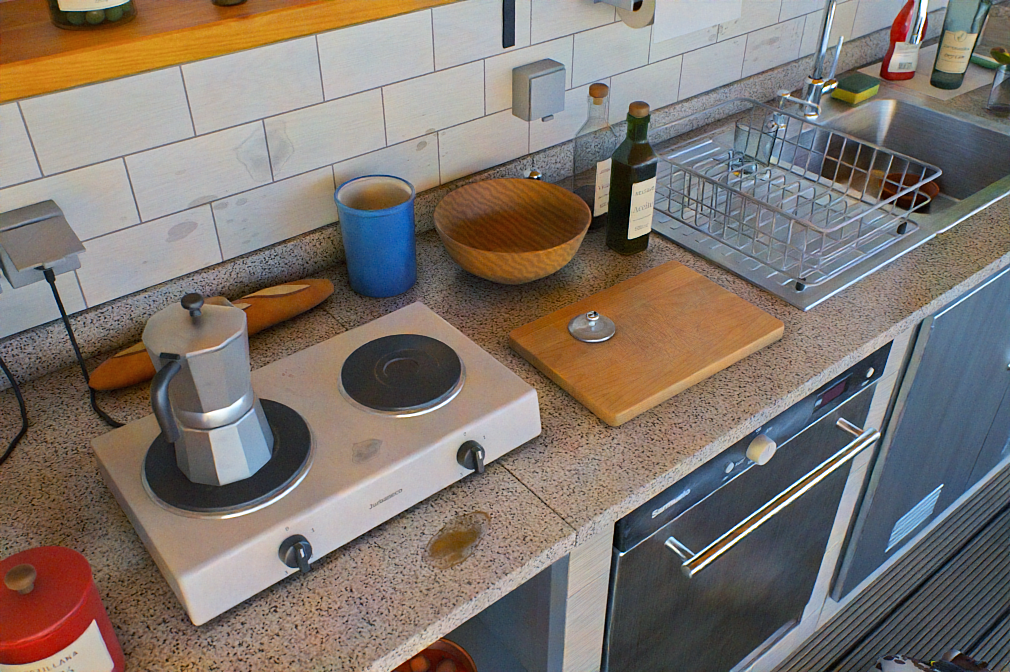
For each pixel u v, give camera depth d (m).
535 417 1.122
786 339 1.319
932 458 1.836
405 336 1.183
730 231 1.570
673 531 1.242
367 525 1.007
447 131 1.517
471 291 1.424
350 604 0.945
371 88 1.384
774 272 1.458
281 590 0.960
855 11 2.125
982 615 2.008
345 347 1.181
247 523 0.936
